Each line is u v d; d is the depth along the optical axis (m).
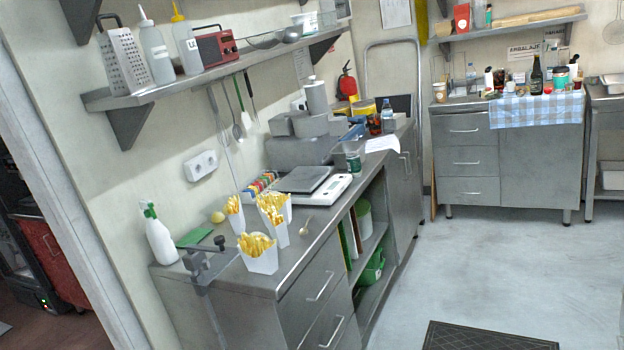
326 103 1.882
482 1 2.391
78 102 1.254
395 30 2.899
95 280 1.331
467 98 2.490
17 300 3.067
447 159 2.700
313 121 1.862
